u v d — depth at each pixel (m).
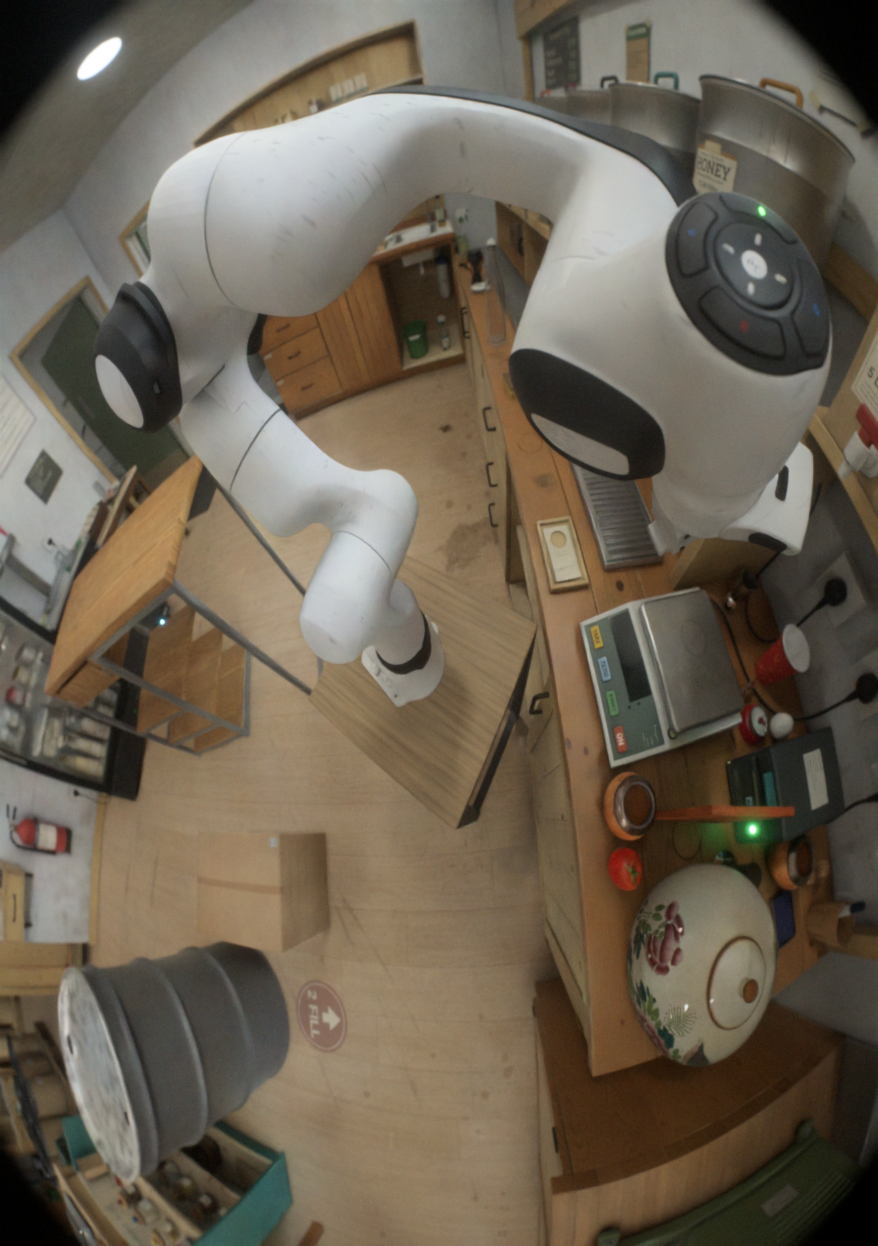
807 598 0.411
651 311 0.083
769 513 0.142
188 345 0.187
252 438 0.291
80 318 1.338
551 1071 0.532
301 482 0.331
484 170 0.128
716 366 0.071
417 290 2.294
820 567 0.368
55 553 1.366
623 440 0.133
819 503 0.348
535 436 0.818
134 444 2.548
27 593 1.134
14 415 0.851
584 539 0.674
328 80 0.939
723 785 0.442
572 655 0.590
